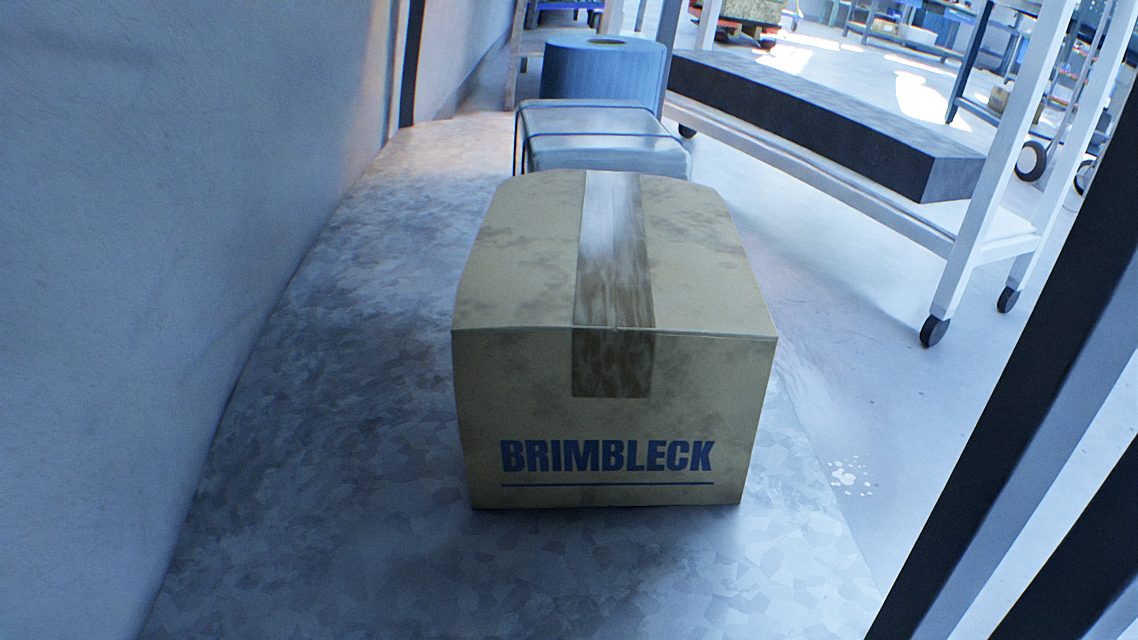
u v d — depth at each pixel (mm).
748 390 412
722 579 436
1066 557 239
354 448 422
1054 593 246
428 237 663
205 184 345
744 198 1559
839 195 1194
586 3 2895
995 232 1180
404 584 362
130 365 280
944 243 1099
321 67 521
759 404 423
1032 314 255
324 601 332
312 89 511
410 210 705
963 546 315
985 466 294
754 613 423
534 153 516
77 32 277
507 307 341
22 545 224
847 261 1420
